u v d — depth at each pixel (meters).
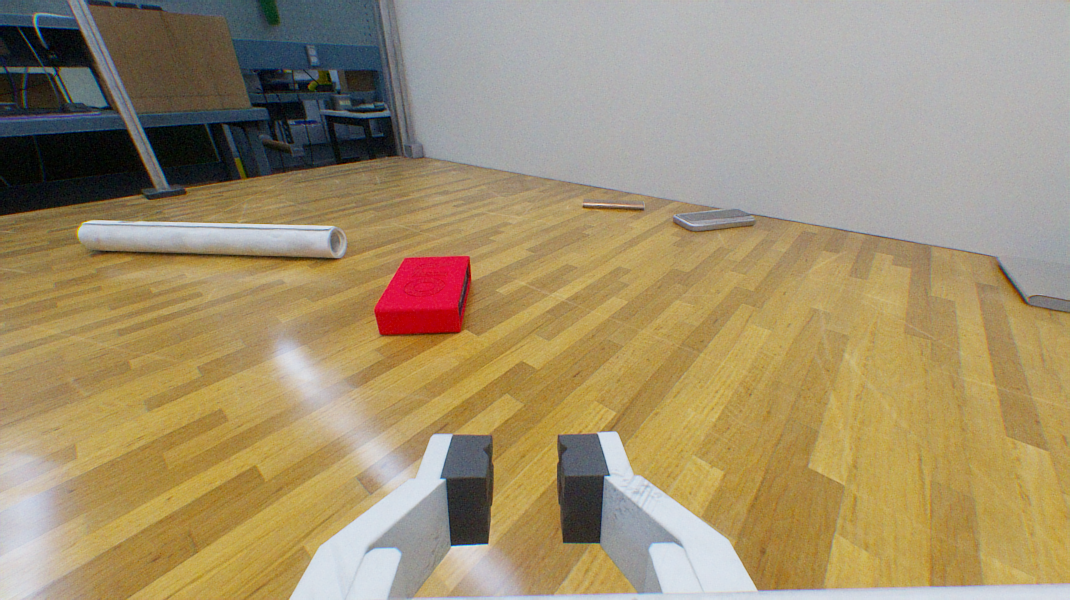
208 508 0.201
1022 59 0.401
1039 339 0.319
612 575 0.171
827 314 0.357
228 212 0.666
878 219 0.522
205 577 0.172
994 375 0.282
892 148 0.488
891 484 0.208
